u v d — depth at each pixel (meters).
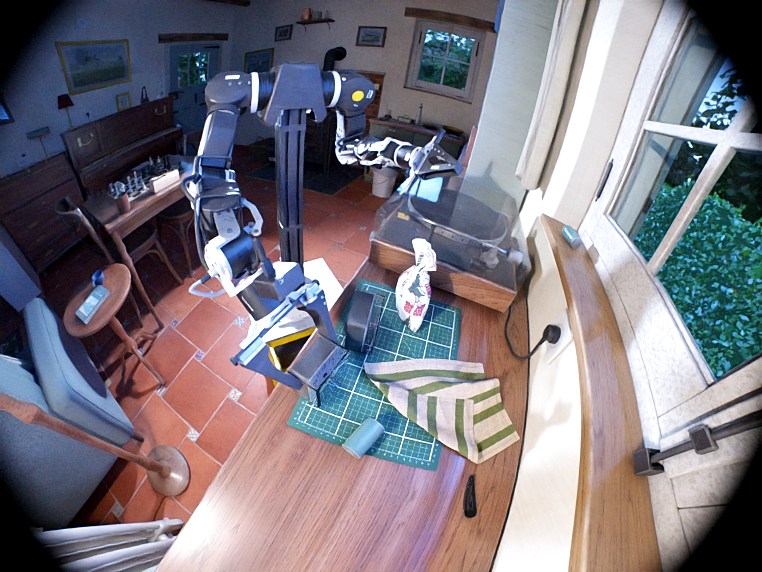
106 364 0.913
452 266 0.559
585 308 0.346
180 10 1.379
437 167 0.474
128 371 0.948
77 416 0.366
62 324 0.606
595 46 0.304
